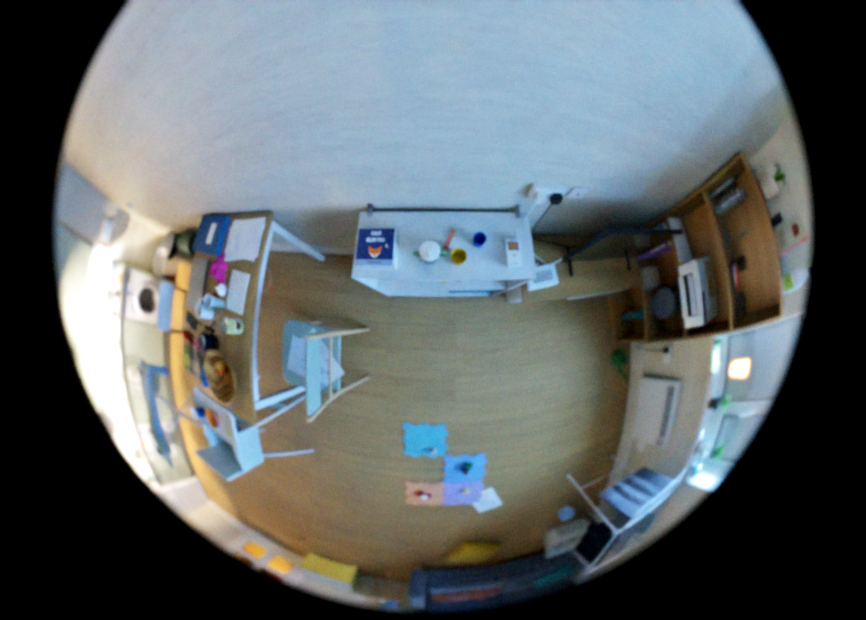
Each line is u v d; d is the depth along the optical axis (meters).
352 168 0.710
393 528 0.628
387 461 1.005
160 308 0.644
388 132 0.566
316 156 0.638
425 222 0.930
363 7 0.249
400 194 0.872
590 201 0.865
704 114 0.255
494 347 1.369
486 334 1.408
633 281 1.063
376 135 0.575
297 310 1.467
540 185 0.761
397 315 1.471
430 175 0.755
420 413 1.188
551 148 0.592
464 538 0.548
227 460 0.357
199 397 0.507
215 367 0.567
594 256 1.003
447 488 0.882
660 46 0.184
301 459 0.926
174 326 1.247
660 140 0.440
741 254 0.329
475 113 0.502
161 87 0.190
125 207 0.690
